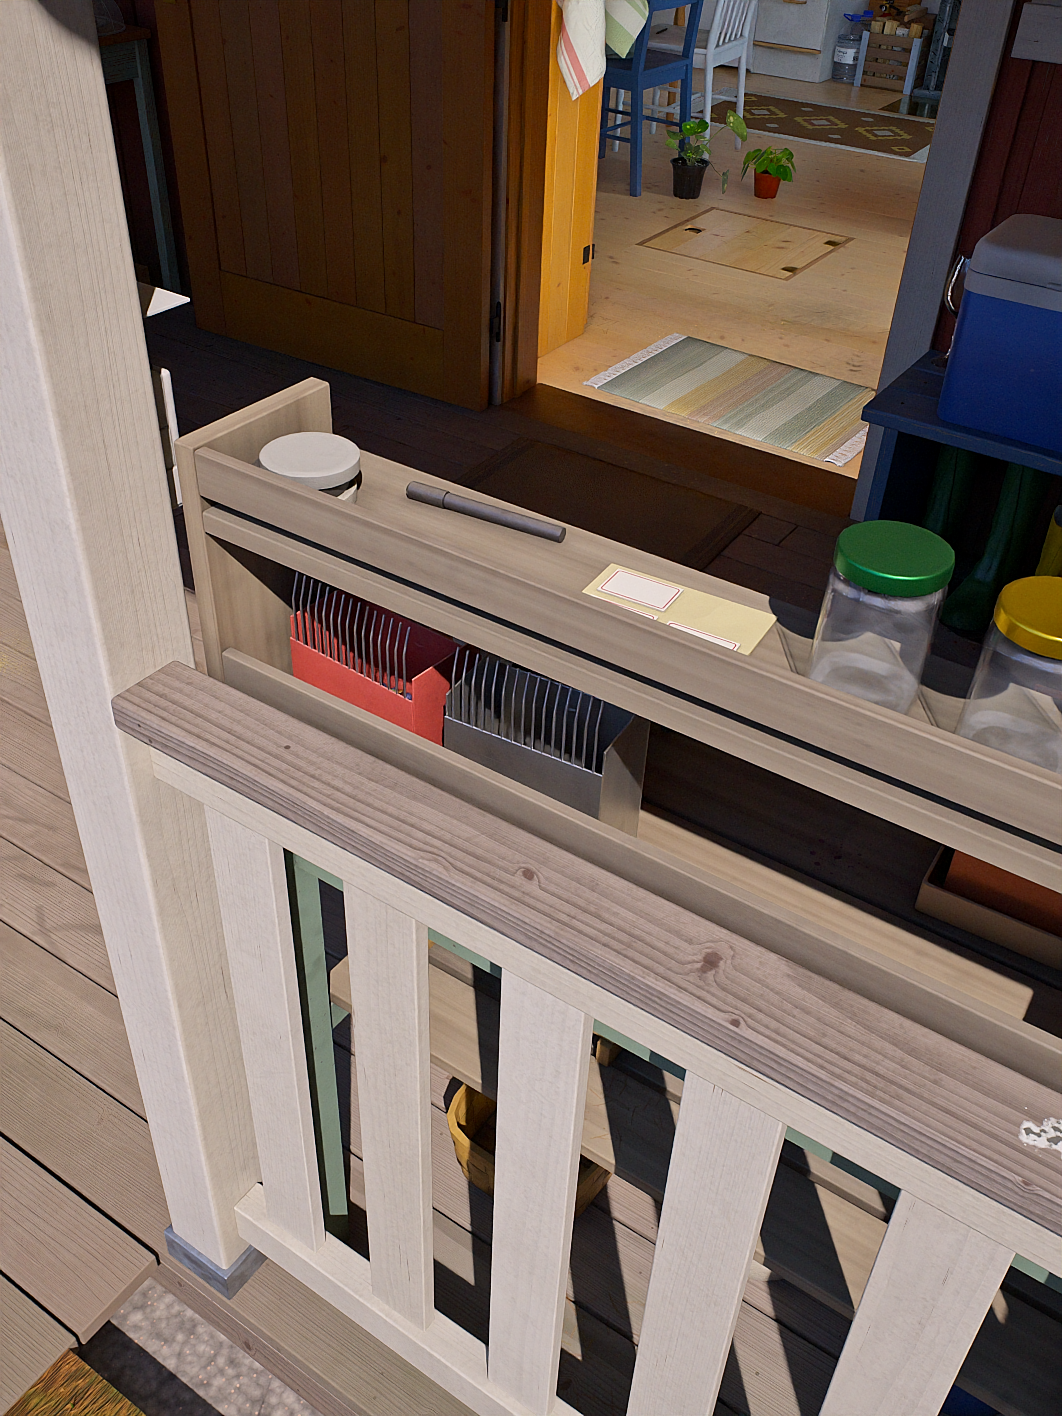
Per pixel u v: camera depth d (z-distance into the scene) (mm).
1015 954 997
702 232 4882
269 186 3495
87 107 787
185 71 3437
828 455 3376
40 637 1004
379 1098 1144
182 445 905
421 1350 1345
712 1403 1083
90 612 944
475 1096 1676
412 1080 1093
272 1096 1272
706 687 739
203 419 3427
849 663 805
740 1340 1506
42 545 934
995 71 2471
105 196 821
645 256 4634
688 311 4206
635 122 5066
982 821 690
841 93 6865
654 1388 1117
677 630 741
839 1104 736
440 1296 1534
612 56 5102
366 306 3531
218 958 1245
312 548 894
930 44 6877
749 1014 763
